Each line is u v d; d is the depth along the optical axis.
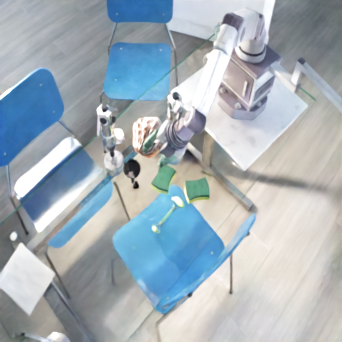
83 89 2.528
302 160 2.234
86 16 2.977
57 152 1.690
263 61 1.251
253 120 1.395
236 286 1.830
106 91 1.888
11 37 2.859
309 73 1.104
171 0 1.884
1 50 2.775
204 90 0.836
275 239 1.962
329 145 2.299
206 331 1.715
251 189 2.124
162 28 2.884
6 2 3.146
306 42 2.842
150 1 1.908
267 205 2.070
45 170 1.642
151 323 1.734
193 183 1.231
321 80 1.084
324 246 1.938
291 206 2.067
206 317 1.750
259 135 1.358
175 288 1.372
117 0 1.902
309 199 2.091
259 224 2.009
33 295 1.054
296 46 2.808
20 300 1.044
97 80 2.574
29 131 1.530
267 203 2.077
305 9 3.094
